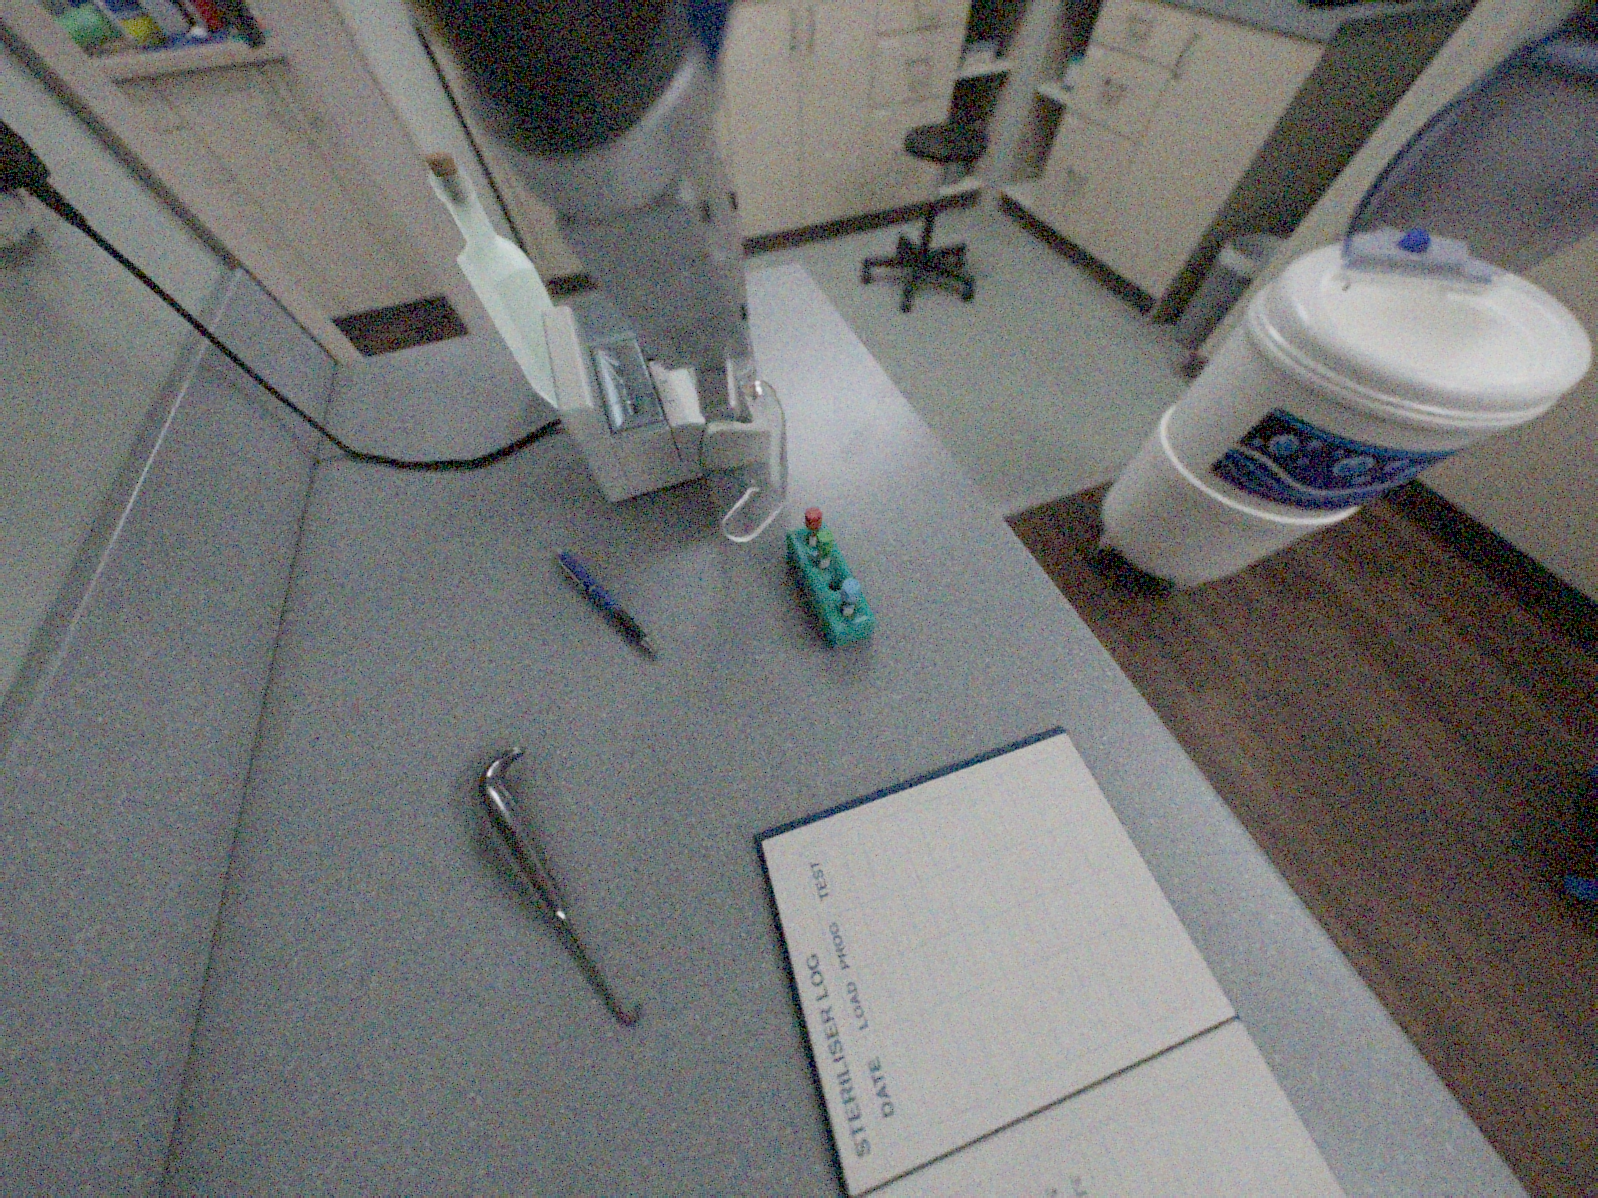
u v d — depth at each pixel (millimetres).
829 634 313
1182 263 1806
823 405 454
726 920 247
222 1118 214
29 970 189
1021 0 2011
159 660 266
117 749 236
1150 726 291
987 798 267
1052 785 269
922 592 345
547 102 100
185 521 304
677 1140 207
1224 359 920
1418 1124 202
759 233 2307
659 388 370
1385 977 907
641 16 95
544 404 466
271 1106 216
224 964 244
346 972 241
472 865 264
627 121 106
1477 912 954
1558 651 1228
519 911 252
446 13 87
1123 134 1852
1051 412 1750
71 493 267
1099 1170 194
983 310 2105
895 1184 194
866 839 258
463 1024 229
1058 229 2246
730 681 314
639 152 110
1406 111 1147
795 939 236
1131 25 1710
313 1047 226
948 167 2435
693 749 292
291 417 422
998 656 318
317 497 411
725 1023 226
